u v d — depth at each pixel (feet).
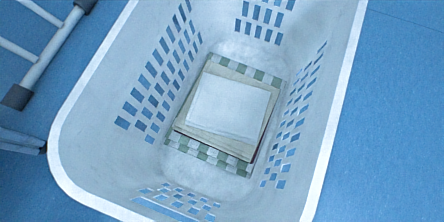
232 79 1.802
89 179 0.915
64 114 0.898
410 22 2.120
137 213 0.803
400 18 2.131
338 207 1.644
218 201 1.582
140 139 1.446
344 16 1.202
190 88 1.834
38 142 1.601
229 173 1.682
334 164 1.730
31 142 1.549
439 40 2.071
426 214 1.643
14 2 2.085
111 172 1.094
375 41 2.052
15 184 1.639
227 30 1.906
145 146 1.523
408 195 1.677
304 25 1.583
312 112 1.117
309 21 1.532
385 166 1.734
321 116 0.990
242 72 1.860
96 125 1.057
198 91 1.743
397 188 1.690
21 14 2.049
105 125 1.114
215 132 1.675
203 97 1.731
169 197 1.187
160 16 1.246
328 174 1.708
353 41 1.024
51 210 1.596
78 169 0.905
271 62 1.949
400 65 1.987
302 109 1.849
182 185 1.646
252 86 1.761
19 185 1.638
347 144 1.776
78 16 1.961
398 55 2.016
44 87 1.855
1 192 1.622
